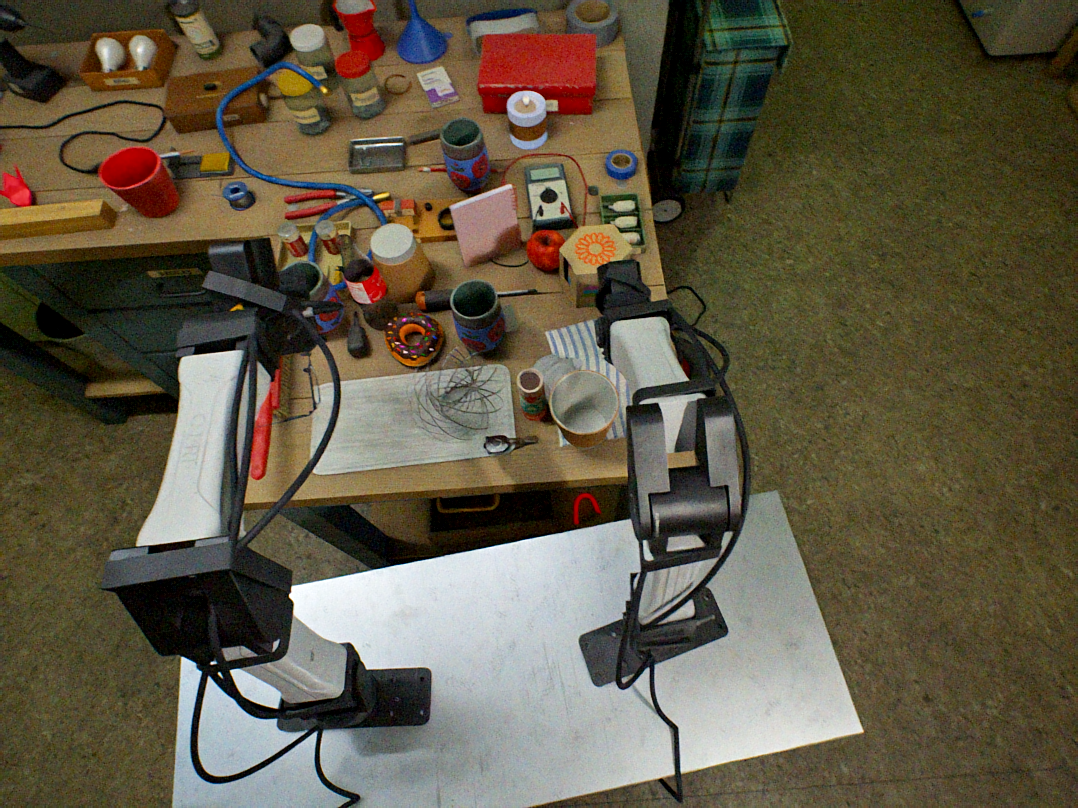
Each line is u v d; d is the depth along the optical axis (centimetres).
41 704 165.9
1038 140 243.7
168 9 141.7
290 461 100.4
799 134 248.0
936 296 214.1
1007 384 199.3
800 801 152.7
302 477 51.2
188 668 86.3
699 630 86.0
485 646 86.7
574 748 81.1
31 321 195.2
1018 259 219.9
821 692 83.3
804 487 186.4
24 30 143.8
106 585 46.1
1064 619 169.1
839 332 208.9
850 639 168.2
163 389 181.5
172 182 121.8
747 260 222.4
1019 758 155.5
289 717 70.7
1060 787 152.7
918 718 159.8
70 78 141.0
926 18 276.1
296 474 99.4
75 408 203.3
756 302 214.7
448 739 81.9
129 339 156.6
